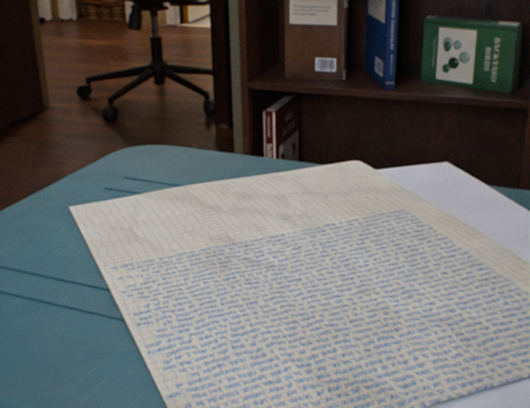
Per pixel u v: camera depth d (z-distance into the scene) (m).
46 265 0.446
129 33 4.940
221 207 0.512
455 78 1.932
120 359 0.357
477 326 0.373
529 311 0.385
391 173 0.568
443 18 1.911
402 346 0.357
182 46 4.523
